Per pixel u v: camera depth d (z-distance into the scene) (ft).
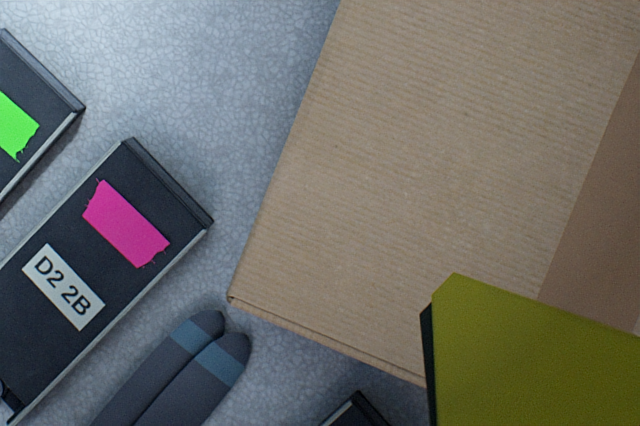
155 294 2.033
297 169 1.675
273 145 1.997
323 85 1.666
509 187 1.632
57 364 2.001
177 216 1.964
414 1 1.645
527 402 0.300
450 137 1.642
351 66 1.660
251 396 2.012
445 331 0.383
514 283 1.634
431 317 0.410
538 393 0.298
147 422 2.012
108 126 2.038
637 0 1.601
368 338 1.665
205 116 2.013
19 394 2.012
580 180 1.617
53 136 1.993
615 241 1.610
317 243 1.673
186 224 1.962
